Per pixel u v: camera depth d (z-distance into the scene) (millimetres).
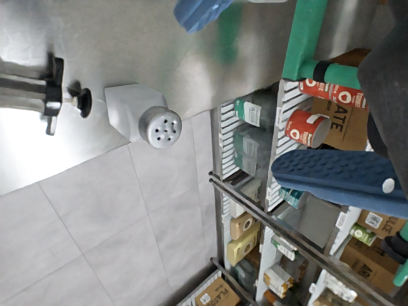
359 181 77
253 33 379
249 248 2386
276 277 1926
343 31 571
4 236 1097
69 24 221
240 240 2257
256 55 405
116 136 298
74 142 267
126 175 1401
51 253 1290
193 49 319
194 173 1800
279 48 438
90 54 242
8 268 1170
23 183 251
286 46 449
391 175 71
